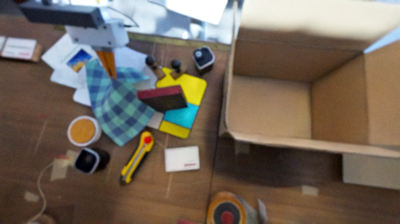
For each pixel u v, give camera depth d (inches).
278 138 11.51
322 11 11.40
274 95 21.57
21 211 19.38
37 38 23.35
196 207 19.39
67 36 23.27
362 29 12.41
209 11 28.72
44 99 21.79
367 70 14.10
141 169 20.18
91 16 10.43
